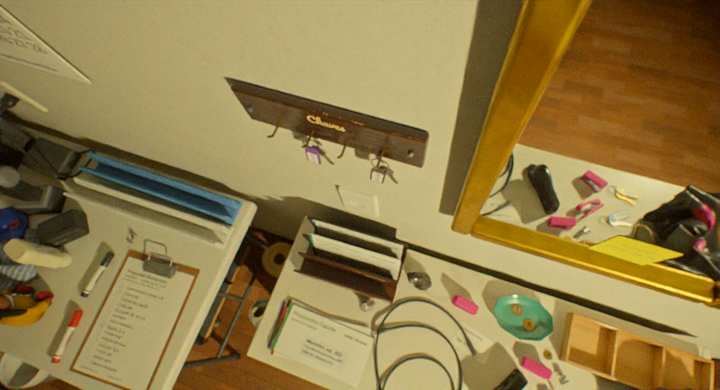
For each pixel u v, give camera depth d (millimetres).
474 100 334
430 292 868
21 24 507
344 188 696
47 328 954
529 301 833
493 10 243
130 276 986
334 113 423
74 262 1015
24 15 491
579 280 735
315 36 328
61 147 1102
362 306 818
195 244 1011
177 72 491
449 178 505
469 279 873
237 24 351
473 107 344
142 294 966
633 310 802
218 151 771
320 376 818
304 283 894
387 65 331
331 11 294
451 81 321
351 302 871
